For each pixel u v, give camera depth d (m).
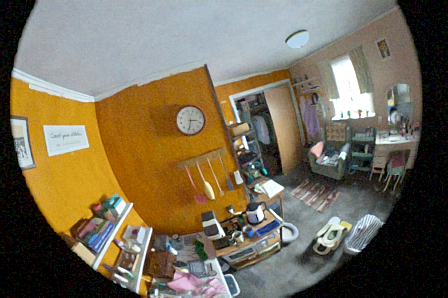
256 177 1.025
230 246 0.455
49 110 0.179
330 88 1.462
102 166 0.562
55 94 0.241
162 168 0.785
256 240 0.455
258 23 0.618
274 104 2.184
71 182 0.192
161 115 0.846
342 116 1.278
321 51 1.465
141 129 0.793
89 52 0.304
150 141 0.797
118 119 0.753
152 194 0.718
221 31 0.632
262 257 0.423
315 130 1.925
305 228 0.608
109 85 0.681
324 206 0.747
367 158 0.686
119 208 0.378
